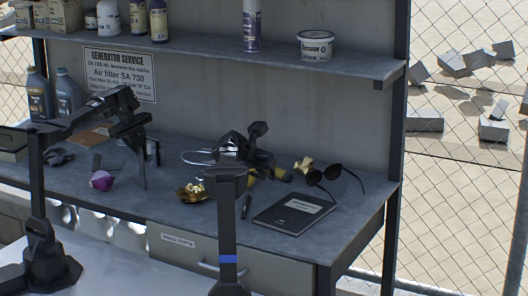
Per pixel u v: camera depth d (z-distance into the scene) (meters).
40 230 1.950
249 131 2.037
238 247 1.986
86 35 2.541
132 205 2.187
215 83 2.562
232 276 1.646
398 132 2.235
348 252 2.097
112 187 2.308
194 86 2.612
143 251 2.700
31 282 1.974
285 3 2.311
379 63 2.105
